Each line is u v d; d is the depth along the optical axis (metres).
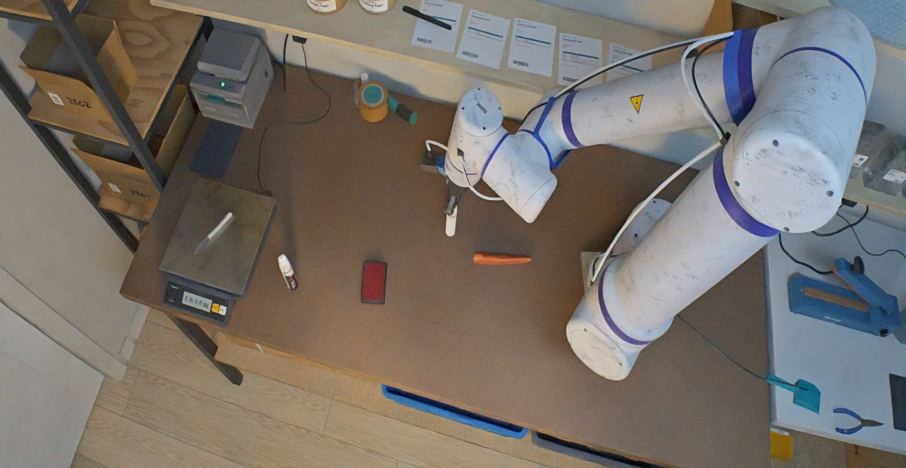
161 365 2.233
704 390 1.318
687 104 0.832
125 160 1.891
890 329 1.325
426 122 1.652
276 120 1.646
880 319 1.312
